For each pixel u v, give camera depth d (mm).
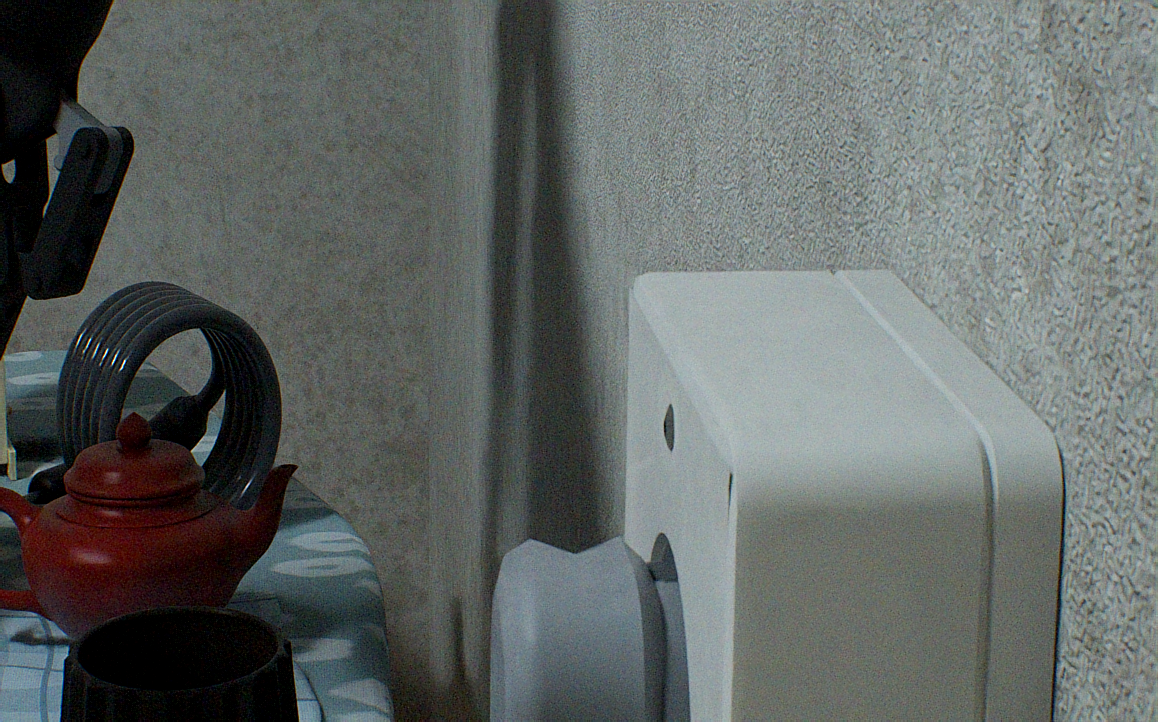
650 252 559
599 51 653
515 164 923
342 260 1602
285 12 1563
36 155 877
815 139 375
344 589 1099
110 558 966
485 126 1079
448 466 1402
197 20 1557
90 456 997
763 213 419
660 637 281
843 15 354
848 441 252
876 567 251
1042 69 259
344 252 1601
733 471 249
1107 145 238
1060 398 254
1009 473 251
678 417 283
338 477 1633
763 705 252
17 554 1135
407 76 1582
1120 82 234
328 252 1600
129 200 1575
